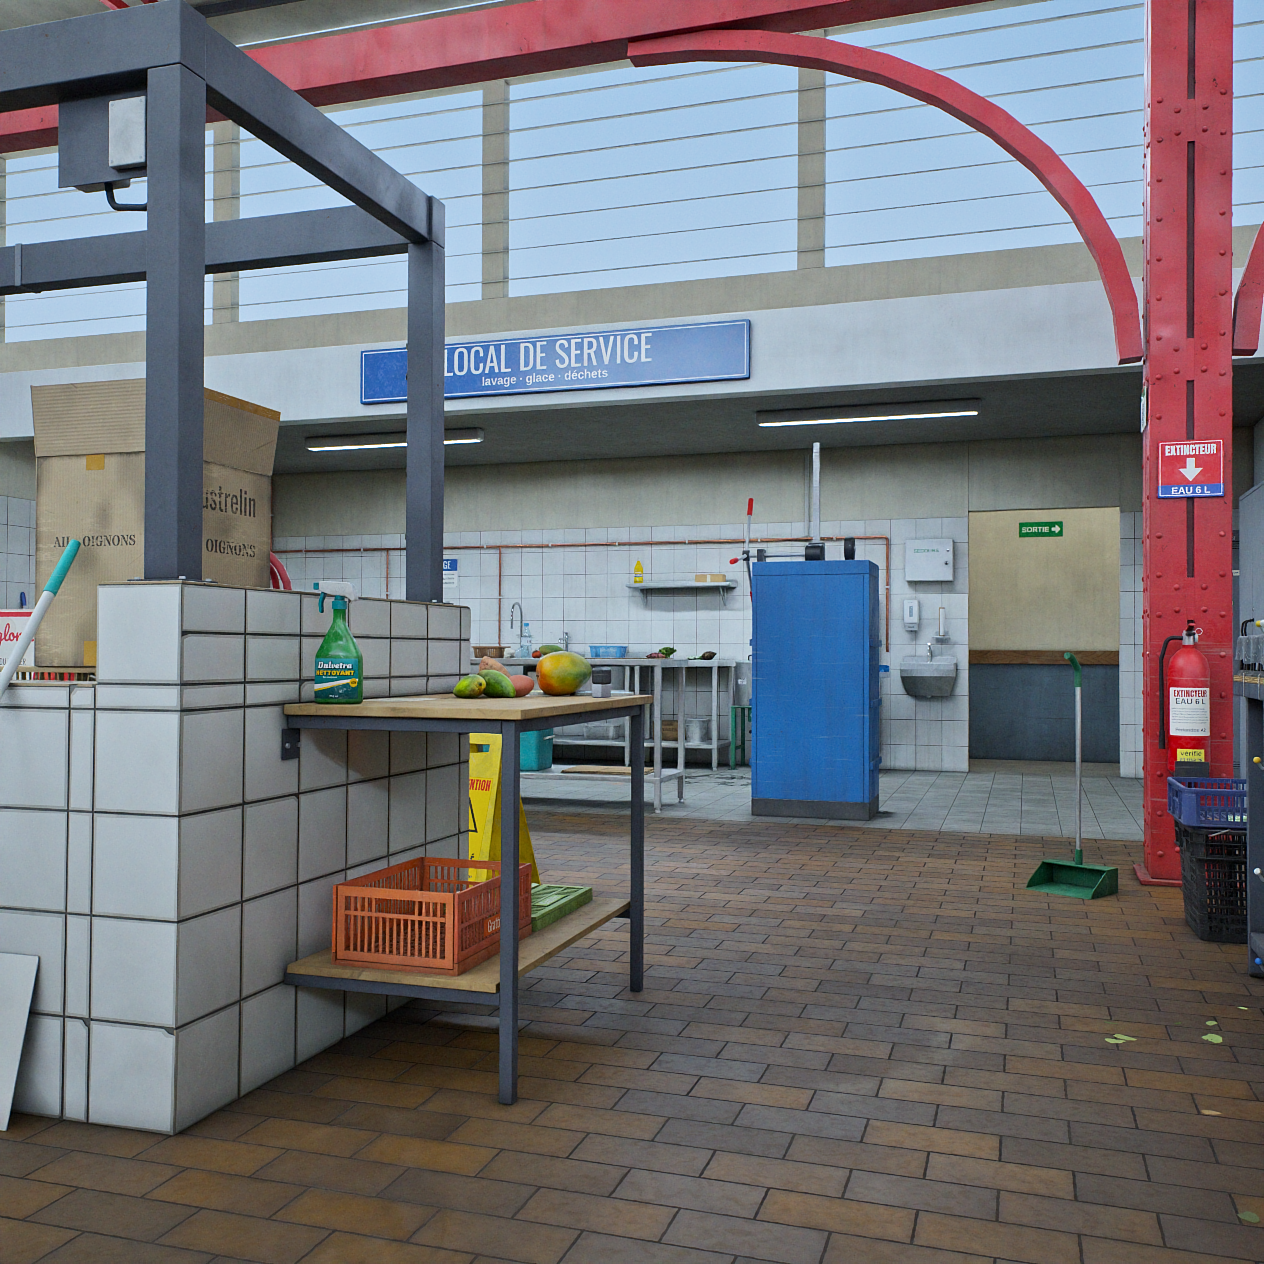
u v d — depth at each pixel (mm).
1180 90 4920
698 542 10191
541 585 10655
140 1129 2324
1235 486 8963
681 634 10249
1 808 2445
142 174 2495
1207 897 3911
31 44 2528
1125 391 7764
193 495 2442
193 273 2445
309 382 7501
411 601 3186
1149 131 4983
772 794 6846
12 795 2434
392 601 3092
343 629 2650
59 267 3834
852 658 6721
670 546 10294
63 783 2396
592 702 2858
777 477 10025
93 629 2634
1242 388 7675
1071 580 10524
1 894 2438
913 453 9686
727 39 5604
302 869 2704
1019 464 9434
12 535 8630
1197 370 4879
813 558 6918
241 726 2492
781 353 6583
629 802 7445
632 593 10392
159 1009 2315
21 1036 2367
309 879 2735
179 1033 2313
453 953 2539
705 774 9199
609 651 10447
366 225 3496
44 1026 2397
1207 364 4869
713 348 6670
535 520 10691
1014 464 9446
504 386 7057
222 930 2435
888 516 9738
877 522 9758
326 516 11349
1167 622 4895
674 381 6736
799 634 6815
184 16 2425
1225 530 4836
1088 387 7649
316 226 3548
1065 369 6130
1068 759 10498
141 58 2441
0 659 2916
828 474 9894
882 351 6415
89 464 2645
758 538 10022
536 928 2938
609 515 10477
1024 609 10639
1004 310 6227
